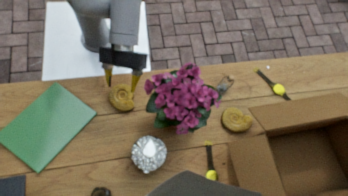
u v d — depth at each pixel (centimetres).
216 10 213.7
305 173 82.1
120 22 63.1
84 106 81.4
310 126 75.8
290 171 81.8
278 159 82.8
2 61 178.5
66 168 75.5
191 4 213.2
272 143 84.4
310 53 208.3
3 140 75.4
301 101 76.0
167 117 65.8
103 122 81.3
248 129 85.6
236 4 218.1
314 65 97.4
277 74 94.3
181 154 80.4
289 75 94.7
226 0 218.5
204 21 208.8
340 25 221.8
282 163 82.4
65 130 78.2
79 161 76.5
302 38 212.8
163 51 194.8
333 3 229.7
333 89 94.6
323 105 74.2
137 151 69.4
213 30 206.5
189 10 210.9
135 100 85.0
